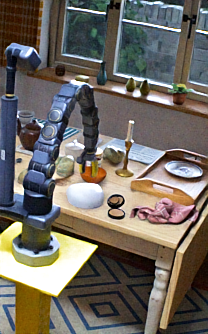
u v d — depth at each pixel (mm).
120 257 3182
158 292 2150
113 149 2561
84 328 2556
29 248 1756
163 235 2016
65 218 2215
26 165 2454
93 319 2628
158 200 2279
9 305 2647
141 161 2626
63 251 1855
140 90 3217
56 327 2538
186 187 2408
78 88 1729
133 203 2229
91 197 2131
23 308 1876
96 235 2179
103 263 3103
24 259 1743
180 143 3192
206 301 2854
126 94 3205
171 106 3107
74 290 2835
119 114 3295
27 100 3545
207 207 2336
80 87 1741
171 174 2521
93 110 1916
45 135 1668
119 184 2380
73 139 2813
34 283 1666
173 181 2452
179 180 2469
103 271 3029
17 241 1797
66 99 1696
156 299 2157
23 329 1920
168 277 2111
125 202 2230
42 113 3529
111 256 3181
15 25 3249
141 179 2313
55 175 2392
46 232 1745
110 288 2886
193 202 2235
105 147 2602
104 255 3183
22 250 1751
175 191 2257
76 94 1724
